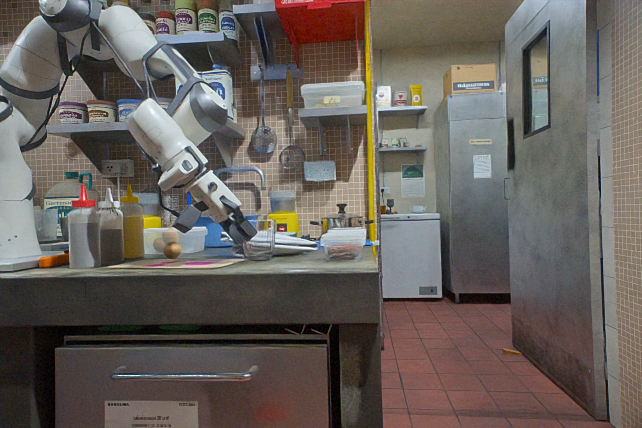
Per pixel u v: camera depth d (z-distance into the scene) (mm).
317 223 1536
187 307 777
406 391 1985
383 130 4518
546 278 2085
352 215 1489
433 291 3865
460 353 2486
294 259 958
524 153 2314
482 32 4190
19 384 844
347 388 778
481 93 3711
